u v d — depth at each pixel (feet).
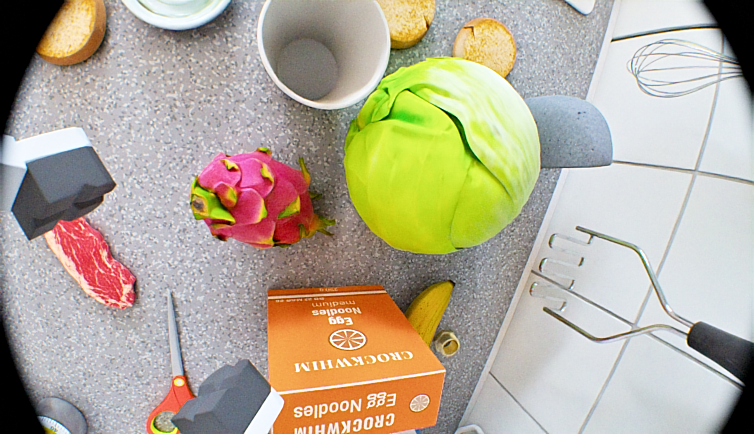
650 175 1.029
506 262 1.389
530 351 1.327
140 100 0.849
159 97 0.863
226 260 1.036
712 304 0.790
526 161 0.771
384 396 0.743
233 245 1.031
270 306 0.996
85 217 0.874
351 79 0.851
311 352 0.800
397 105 0.753
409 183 0.721
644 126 1.075
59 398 0.959
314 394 0.685
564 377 1.160
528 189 0.830
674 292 0.893
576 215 1.272
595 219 1.192
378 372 0.752
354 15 0.727
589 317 1.131
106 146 0.849
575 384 1.114
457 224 0.767
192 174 0.942
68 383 0.961
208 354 1.094
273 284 1.103
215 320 1.072
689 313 0.842
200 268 1.016
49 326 0.903
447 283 1.241
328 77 0.972
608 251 1.119
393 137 0.725
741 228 0.753
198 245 0.997
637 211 1.050
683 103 0.956
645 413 0.879
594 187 1.222
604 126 0.908
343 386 0.702
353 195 0.844
